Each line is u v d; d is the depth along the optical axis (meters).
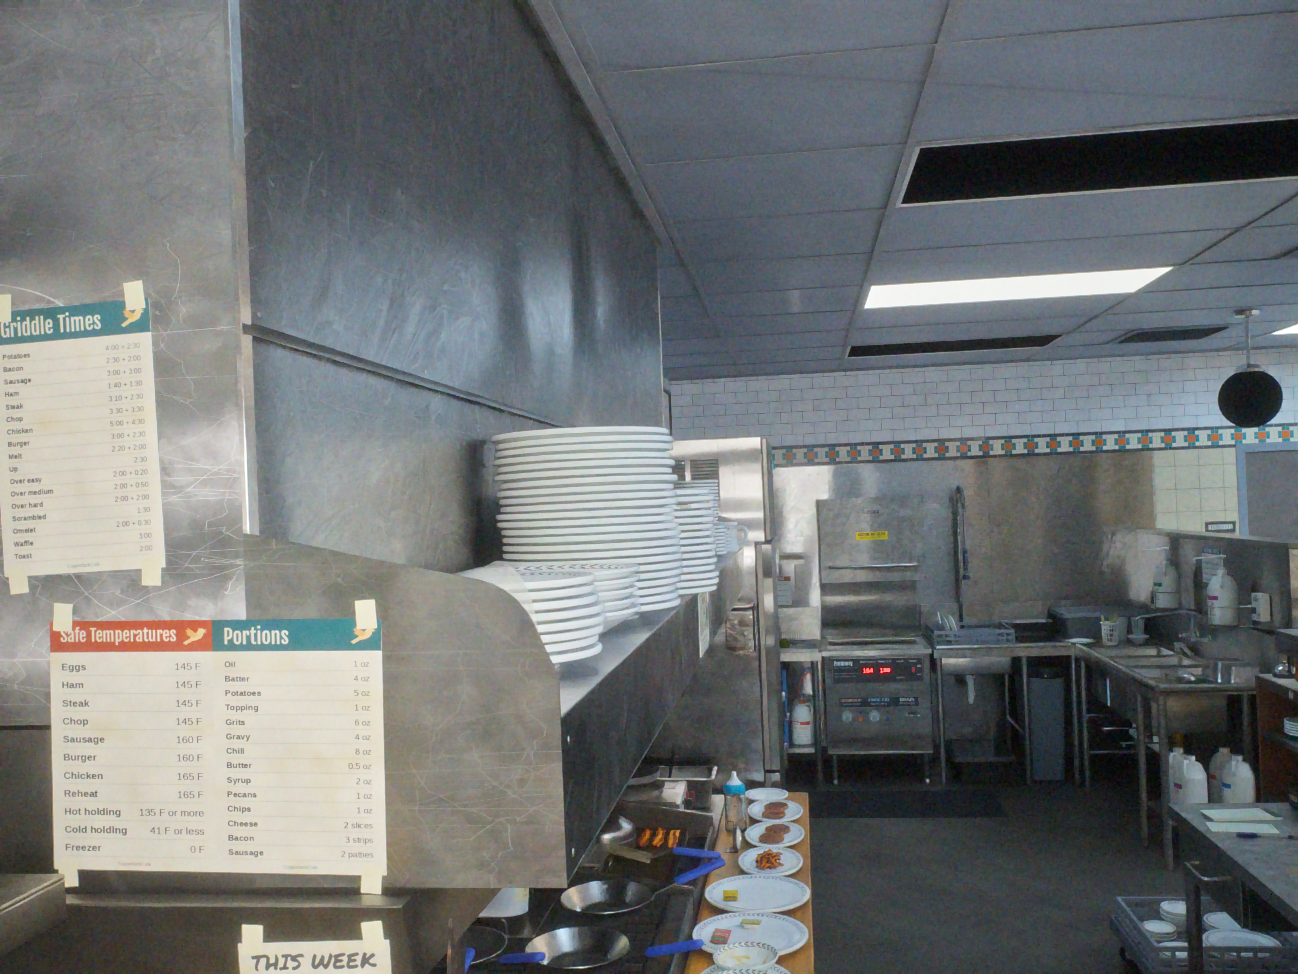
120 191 0.912
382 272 1.222
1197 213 3.684
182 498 0.905
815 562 7.970
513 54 1.865
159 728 0.904
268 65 0.969
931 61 2.281
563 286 2.185
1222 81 2.473
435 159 1.419
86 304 0.914
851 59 2.264
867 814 6.553
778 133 2.706
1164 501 7.672
